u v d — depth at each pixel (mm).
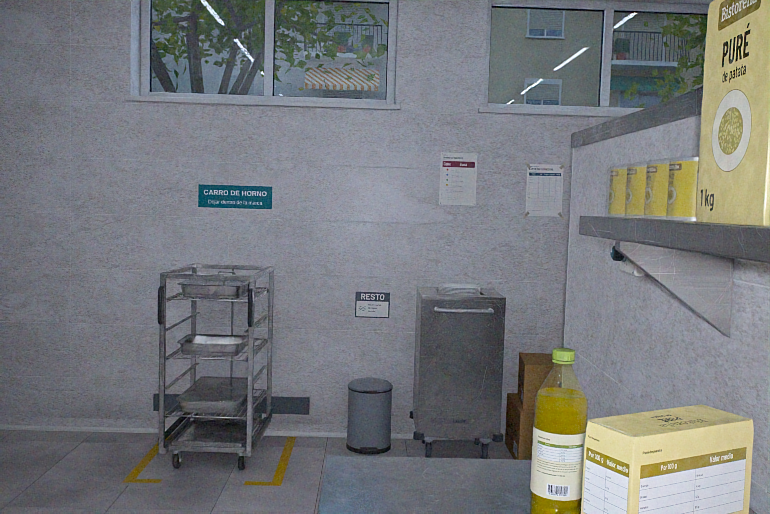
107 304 4405
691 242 910
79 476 3726
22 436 4309
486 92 4534
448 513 1250
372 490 1340
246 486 3662
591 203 2184
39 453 4037
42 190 4350
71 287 4394
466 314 3981
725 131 880
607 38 4525
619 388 1899
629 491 788
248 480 3740
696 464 829
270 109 4343
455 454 4223
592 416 2117
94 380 4435
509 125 4377
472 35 4336
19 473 3742
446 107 4362
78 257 4382
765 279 1217
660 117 1659
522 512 1263
